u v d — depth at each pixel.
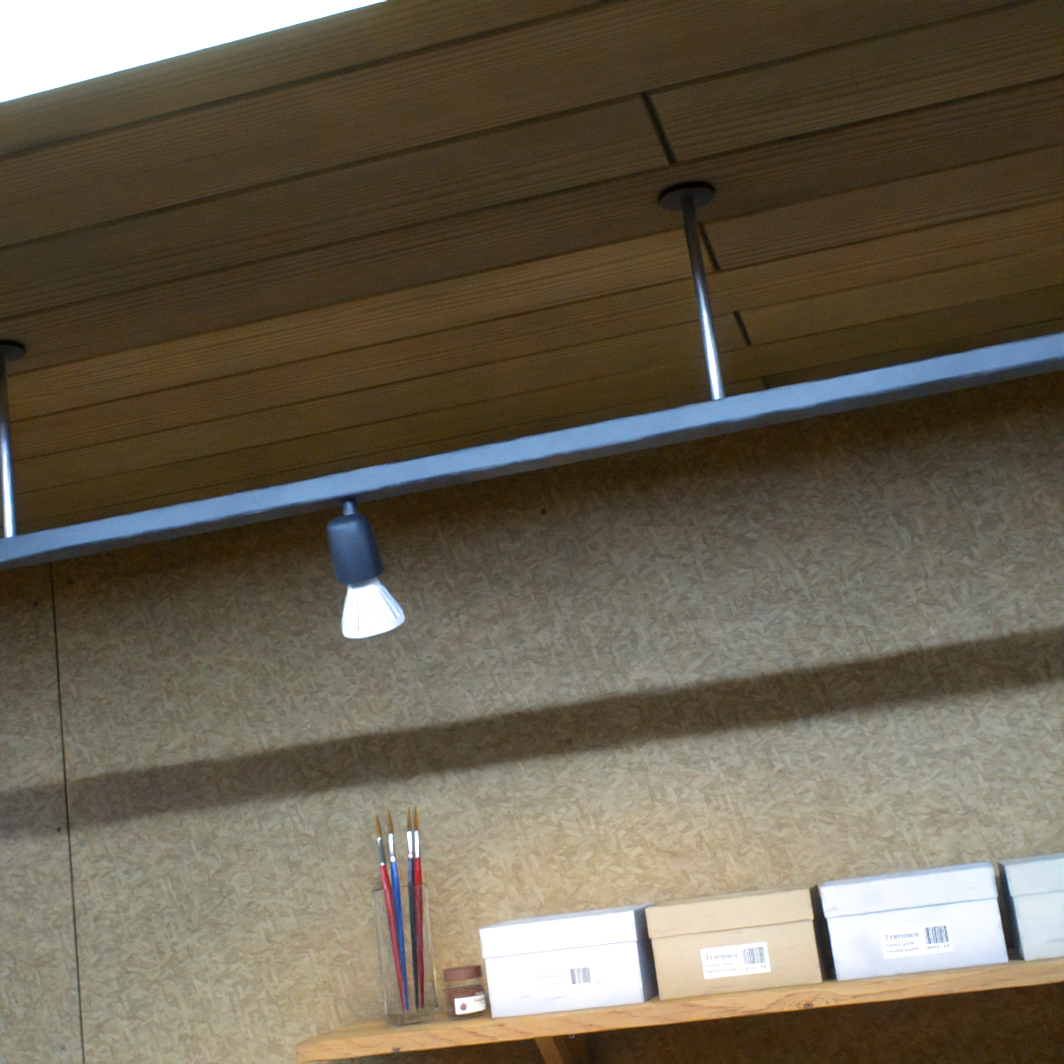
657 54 0.944
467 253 1.218
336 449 1.736
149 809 1.899
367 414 1.617
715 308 1.429
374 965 1.796
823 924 1.680
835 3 0.912
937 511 1.723
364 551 1.160
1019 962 1.489
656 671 1.772
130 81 0.893
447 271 1.250
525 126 1.015
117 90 0.901
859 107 1.053
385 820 1.822
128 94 0.907
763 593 1.756
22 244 1.094
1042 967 1.461
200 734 1.899
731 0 0.893
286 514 1.202
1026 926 1.501
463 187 1.096
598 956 1.599
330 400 1.551
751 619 1.755
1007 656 1.679
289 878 1.839
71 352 1.318
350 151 1.017
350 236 1.154
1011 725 1.666
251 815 1.864
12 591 1.997
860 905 1.543
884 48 0.975
